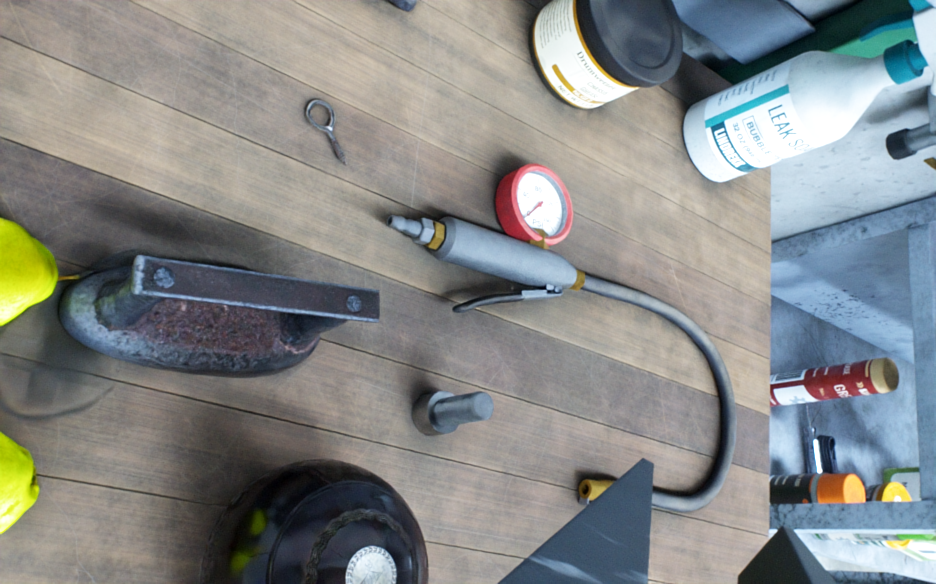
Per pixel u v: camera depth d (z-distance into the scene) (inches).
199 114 22.80
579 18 28.77
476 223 27.87
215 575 18.10
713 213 35.75
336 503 18.37
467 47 29.11
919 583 79.18
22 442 18.85
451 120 28.06
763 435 34.92
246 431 21.93
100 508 19.54
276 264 23.32
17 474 16.54
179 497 20.64
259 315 21.62
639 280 32.15
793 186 50.56
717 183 36.32
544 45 30.20
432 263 26.49
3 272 16.67
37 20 20.74
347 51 26.08
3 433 18.66
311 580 17.51
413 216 26.40
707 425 32.93
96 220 20.68
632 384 30.85
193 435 21.11
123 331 19.63
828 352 68.24
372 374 24.47
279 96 24.36
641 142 33.77
